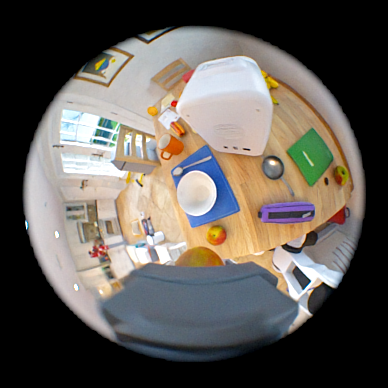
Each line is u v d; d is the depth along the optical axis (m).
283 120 0.194
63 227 0.999
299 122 0.154
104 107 0.501
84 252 1.438
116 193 2.808
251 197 0.288
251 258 0.883
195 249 0.119
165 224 1.579
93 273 1.216
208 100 0.098
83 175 1.230
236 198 0.314
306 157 0.163
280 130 0.212
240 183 0.307
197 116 0.145
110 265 1.913
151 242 1.381
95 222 2.341
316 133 0.111
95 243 2.131
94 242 2.112
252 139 0.173
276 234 0.236
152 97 0.740
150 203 1.791
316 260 0.222
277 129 0.218
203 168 0.370
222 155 0.336
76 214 1.689
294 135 0.183
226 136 0.200
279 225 0.233
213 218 0.350
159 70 0.393
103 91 0.300
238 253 0.302
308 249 0.407
